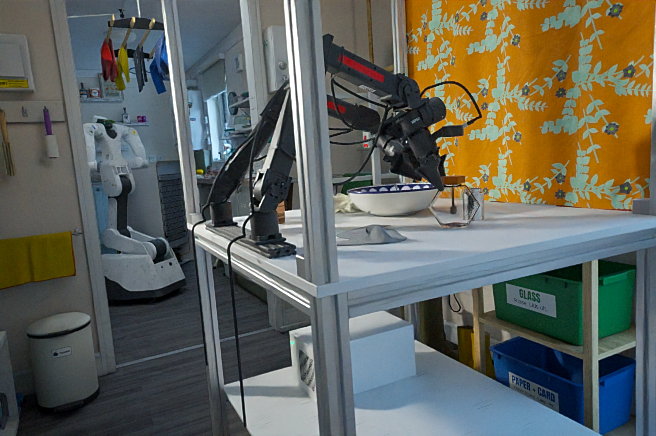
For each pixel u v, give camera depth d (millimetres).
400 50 1928
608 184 1283
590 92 1295
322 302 743
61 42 2278
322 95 701
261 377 1789
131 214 4762
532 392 1704
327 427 779
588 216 1190
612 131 1263
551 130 1422
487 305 2290
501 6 1528
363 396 1596
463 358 2110
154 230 4734
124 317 3425
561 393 1597
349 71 1065
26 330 2133
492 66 1600
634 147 1228
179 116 1571
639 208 1167
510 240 964
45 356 2093
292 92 716
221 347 2730
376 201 1390
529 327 1686
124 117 6389
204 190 4726
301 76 684
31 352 2123
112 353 2497
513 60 1497
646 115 1184
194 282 4293
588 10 1279
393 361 1671
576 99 1344
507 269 930
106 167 3763
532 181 1491
